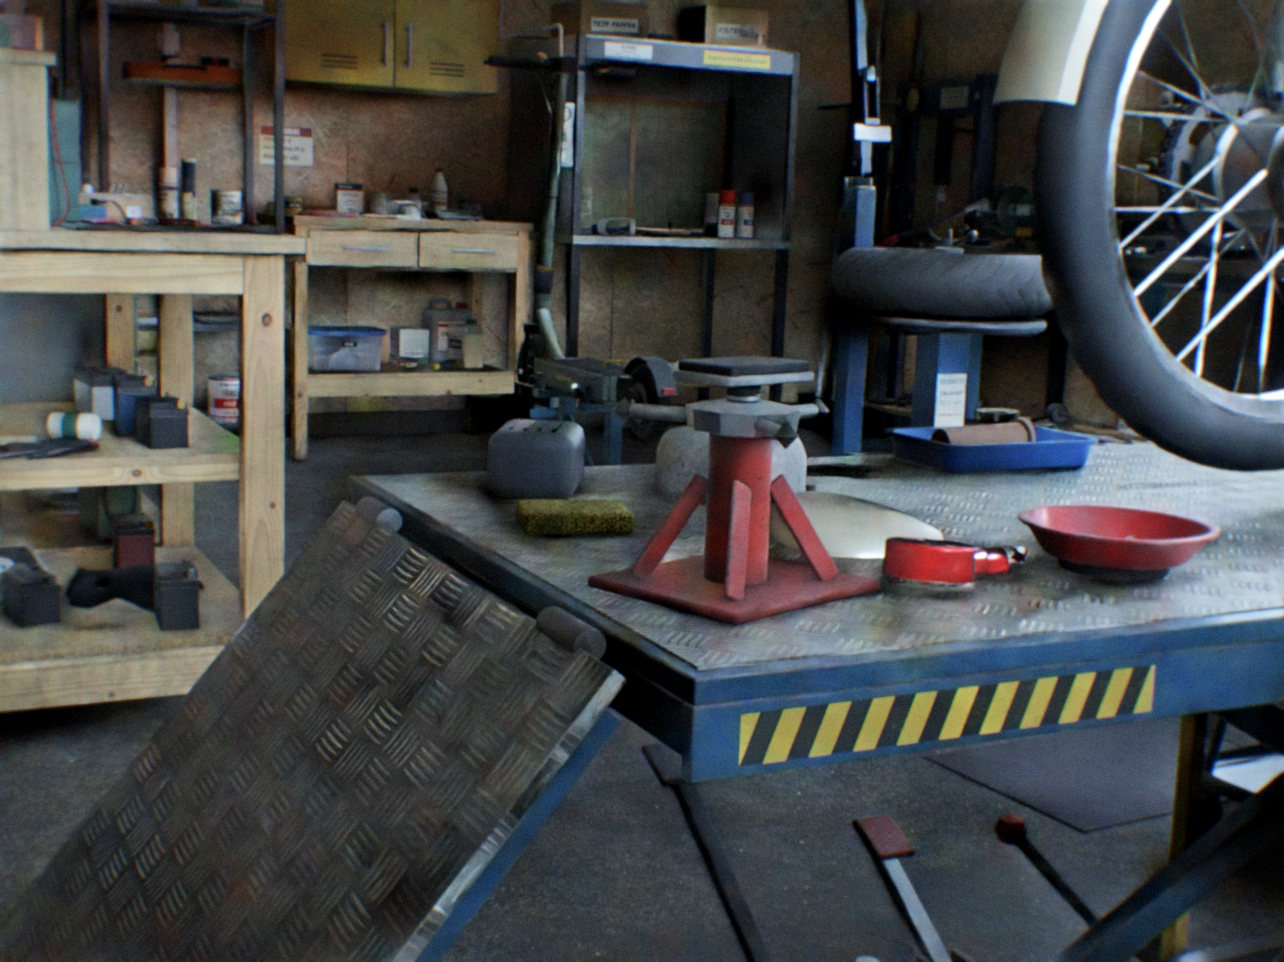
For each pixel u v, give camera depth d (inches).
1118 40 51.88
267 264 109.36
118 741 113.25
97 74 238.26
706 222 271.93
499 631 41.23
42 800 101.82
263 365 110.36
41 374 166.76
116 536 127.26
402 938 35.25
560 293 276.29
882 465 64.54
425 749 40.00
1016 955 85.13
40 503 155.30
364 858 38.67
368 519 52.55
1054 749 118.29
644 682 36.55
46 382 167.10
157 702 122.23
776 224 265.53
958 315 124.11
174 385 140.01
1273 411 58.12
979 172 242.87
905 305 124.16
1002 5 256.58
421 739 40.48
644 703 36.60
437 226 240.31
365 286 261.16
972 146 243.58
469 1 249.40
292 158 252.52
